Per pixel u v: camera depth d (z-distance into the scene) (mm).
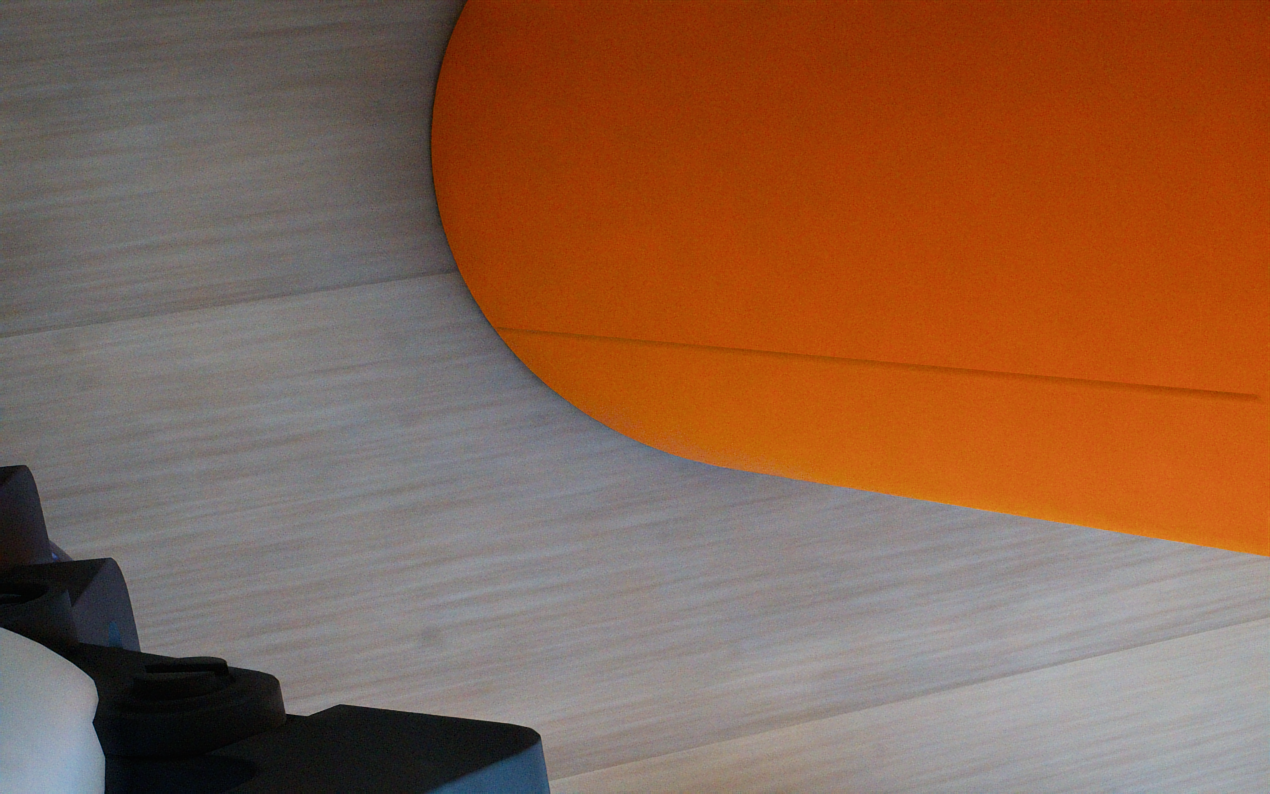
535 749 187
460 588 415
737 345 347
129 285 388
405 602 412
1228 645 477
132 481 392
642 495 426
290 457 401
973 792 459
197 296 392
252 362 397
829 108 308
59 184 381
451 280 408
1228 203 253
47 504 387
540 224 376
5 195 379
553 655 423
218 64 388
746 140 324
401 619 412
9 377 382
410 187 403
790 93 316
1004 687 459
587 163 360
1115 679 468
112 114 383
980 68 284
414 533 411
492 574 417
